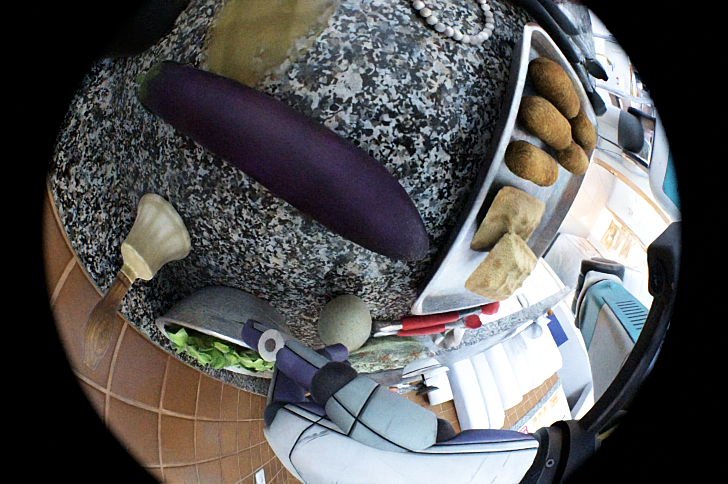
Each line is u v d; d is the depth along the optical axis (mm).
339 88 85
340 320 159
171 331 96
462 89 87
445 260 150
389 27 61
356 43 67
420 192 135
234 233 135
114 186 59
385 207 88
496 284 150
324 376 55
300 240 149
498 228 140
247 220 130
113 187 58
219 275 163
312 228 143
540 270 1117
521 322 651
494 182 134
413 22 57
